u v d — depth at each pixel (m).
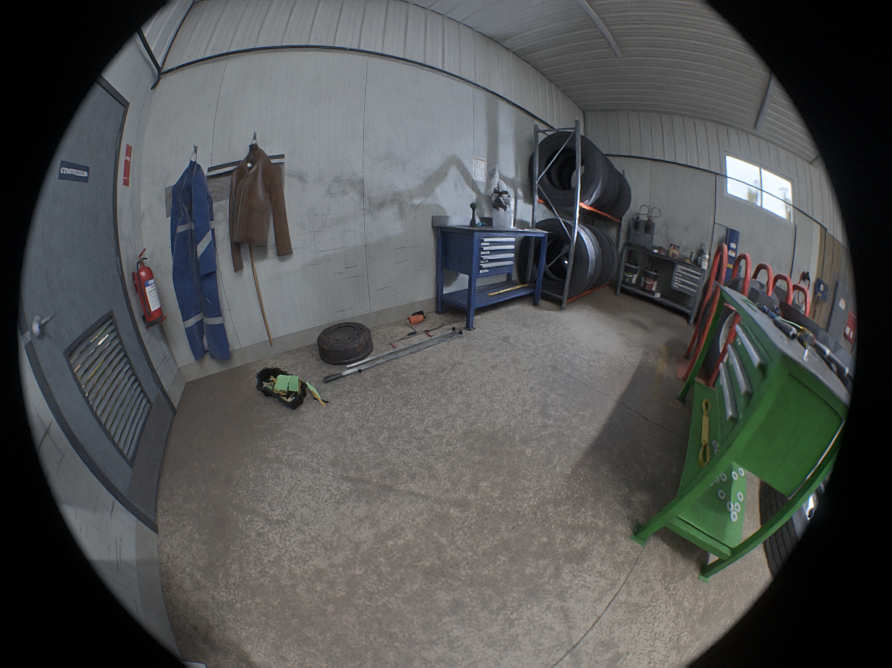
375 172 1.741
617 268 3.814
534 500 0.804
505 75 1.945
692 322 2.519
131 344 0.627
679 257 2.684
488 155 2.305
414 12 1.035
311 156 1.393
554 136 2.210
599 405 1.284
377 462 1.000
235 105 0.829
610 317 2.582
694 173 1.906
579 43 1.190
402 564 0.580
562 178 2.919
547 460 0.985
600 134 3.070
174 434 0.831
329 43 0.935
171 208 0.808
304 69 0.975
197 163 0.838
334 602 0.400
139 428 0.529
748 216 1.268
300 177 1.417
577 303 2.997
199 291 1.157
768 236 0.995
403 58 1.282
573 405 1.312
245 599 0.275
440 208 2.239
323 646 0.221
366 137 1.561
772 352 0.192
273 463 0.899
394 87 1.450
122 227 0.491
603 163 1.950
